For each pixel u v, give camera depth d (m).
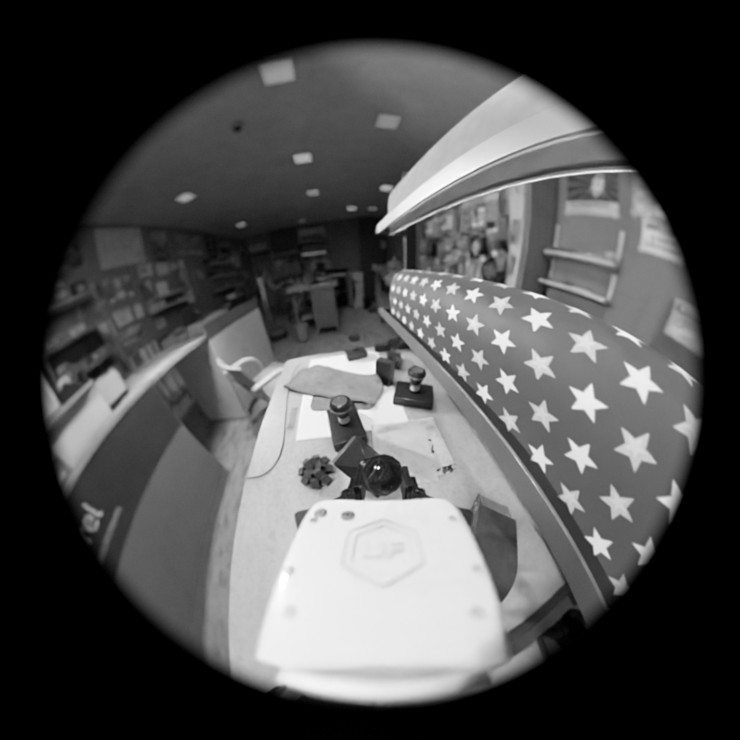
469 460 0.282
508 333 0.144
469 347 0.207
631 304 0.330
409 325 0.408
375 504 0.094
